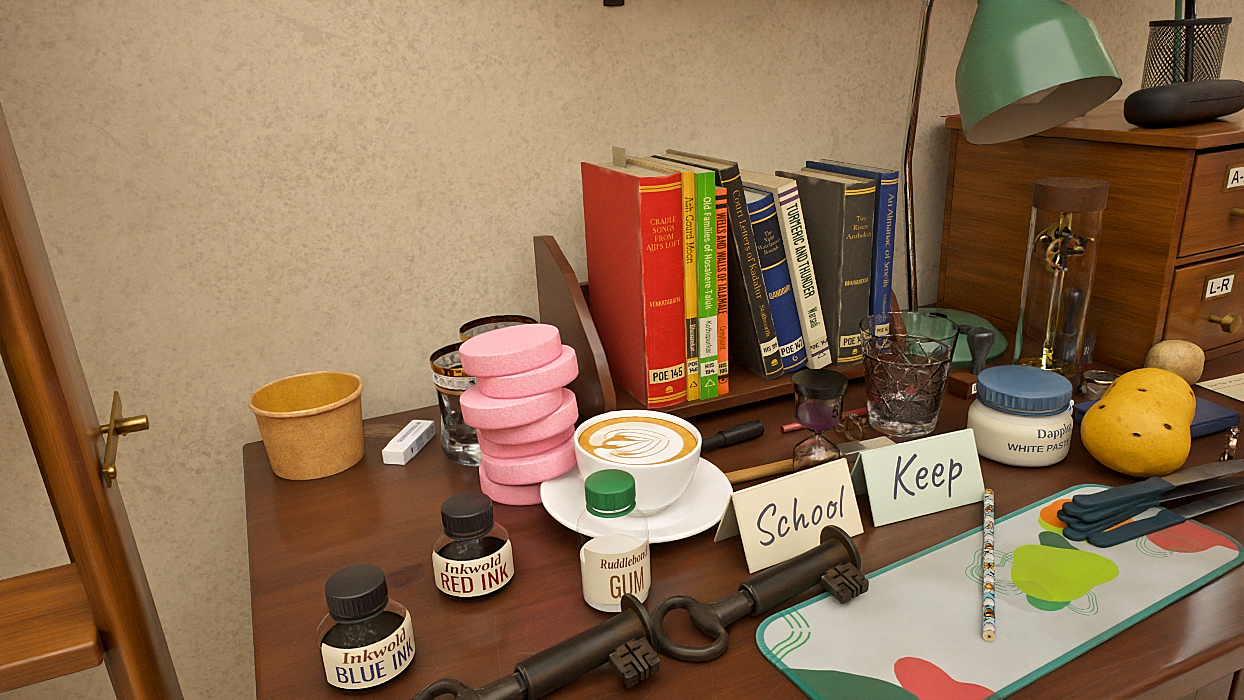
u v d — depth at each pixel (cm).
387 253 84.1
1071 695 46.4
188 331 78.9
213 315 79.4
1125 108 85.1
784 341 84.2
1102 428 66.5
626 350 81.7
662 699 47.6
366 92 79.0
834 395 64.0
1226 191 82.1
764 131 97.2
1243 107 87.5
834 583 54.0
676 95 91.5
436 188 84.2
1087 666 48.4
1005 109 86.0
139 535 82.6
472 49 81.6
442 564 56.0
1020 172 95.4
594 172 80.9
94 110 70.9
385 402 88.6
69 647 55.4
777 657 50.0
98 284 74.8
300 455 73.4
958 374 84.5
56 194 71.6
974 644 50.3
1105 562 57.2
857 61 99.4
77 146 71.2
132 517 81.8
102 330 76.0
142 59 71.2
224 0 72.3
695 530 60.7
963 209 103.9
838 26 97.0
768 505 59.4
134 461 80.4
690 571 58.9
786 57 95.5
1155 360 82.4
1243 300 89.0
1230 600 53.3
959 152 102.8
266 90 75.6
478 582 56.0
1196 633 50.6
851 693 47.0
